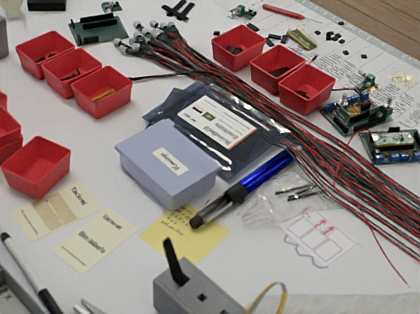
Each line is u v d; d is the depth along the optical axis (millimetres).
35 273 749
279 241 805
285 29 1119
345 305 744
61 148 855
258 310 735
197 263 777
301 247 801
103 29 1090
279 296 749
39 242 789
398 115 977
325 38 1105
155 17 1126
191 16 1133
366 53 1080
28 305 723
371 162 904
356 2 2609
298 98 950
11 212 818
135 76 1014
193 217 805
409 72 1050
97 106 923
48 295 727
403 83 1030
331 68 1049
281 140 929
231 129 916
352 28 1128
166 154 848
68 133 920
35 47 1020
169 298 695
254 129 917
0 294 737
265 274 771
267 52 1018
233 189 834
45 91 980
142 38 1051
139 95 983
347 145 910
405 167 903
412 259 797
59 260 773
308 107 954
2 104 916
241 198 836
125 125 937
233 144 896
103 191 849
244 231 814
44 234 797
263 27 1120
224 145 894
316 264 784
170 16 1129
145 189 854
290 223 825
